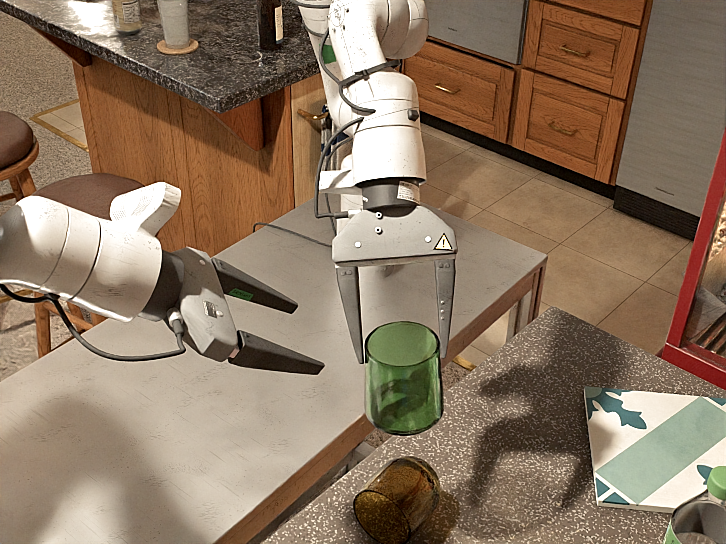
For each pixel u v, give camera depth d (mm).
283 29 2304
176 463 1173
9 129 2393
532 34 3225
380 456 1138
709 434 1162
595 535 1044
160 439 1207
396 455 1140
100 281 685
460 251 1578
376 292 1478
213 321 730
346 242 906
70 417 1238
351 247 904
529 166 3617
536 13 3176
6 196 2638
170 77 2058
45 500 1121
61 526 1090
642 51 2989
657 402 1209
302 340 1377
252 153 2343
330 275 1515
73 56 2638
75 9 2399
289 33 2282
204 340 726
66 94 4102
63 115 3927
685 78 2909
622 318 2833
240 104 2020
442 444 1156
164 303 726
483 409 1209
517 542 1035
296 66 2115
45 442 1200
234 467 1169
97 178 2196
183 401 1266
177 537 1079
